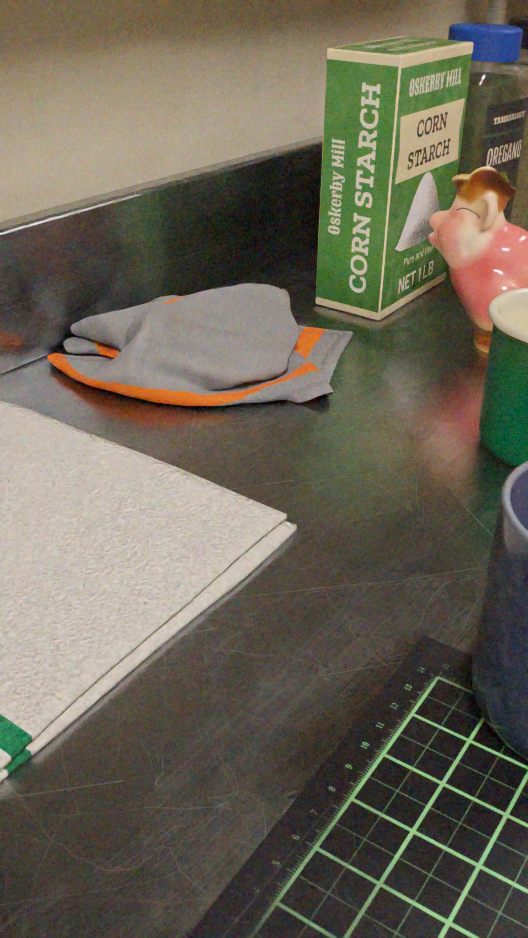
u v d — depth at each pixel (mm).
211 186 745
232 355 623
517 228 651
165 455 547
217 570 440
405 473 534
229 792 338
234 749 356
